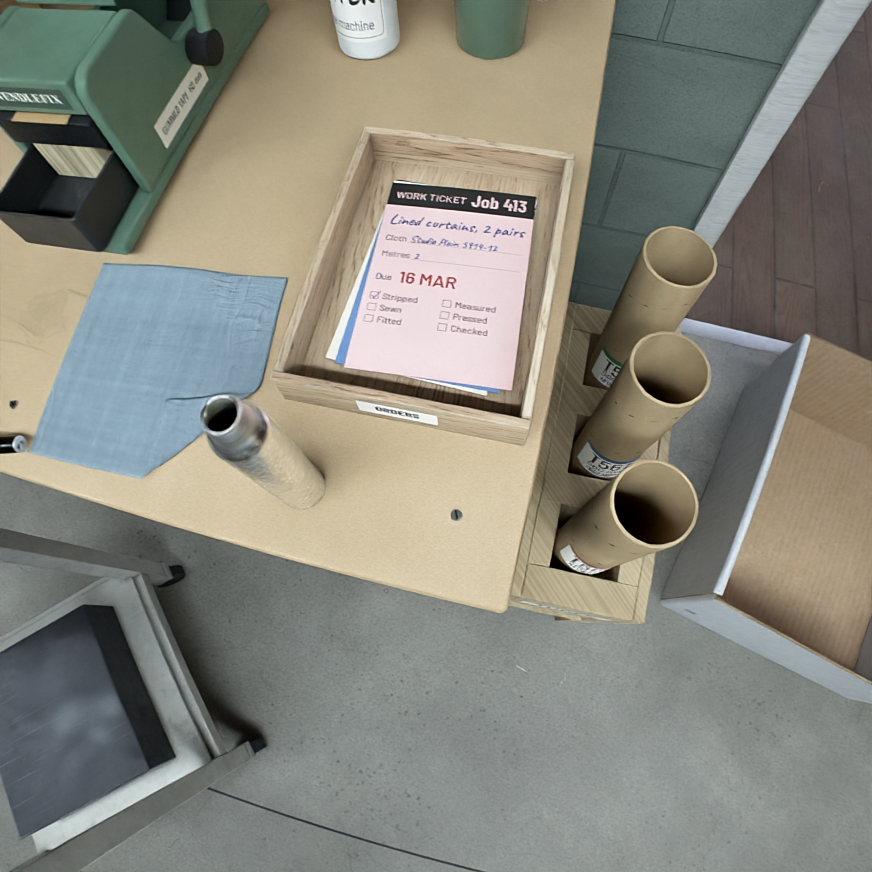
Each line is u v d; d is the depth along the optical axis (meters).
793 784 1.082
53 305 0.488
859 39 1.785
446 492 0.414
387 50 0.558
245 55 0.584
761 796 1.079
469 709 1.176
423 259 0.467
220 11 0.509
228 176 0.524
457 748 1.151
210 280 0.483
